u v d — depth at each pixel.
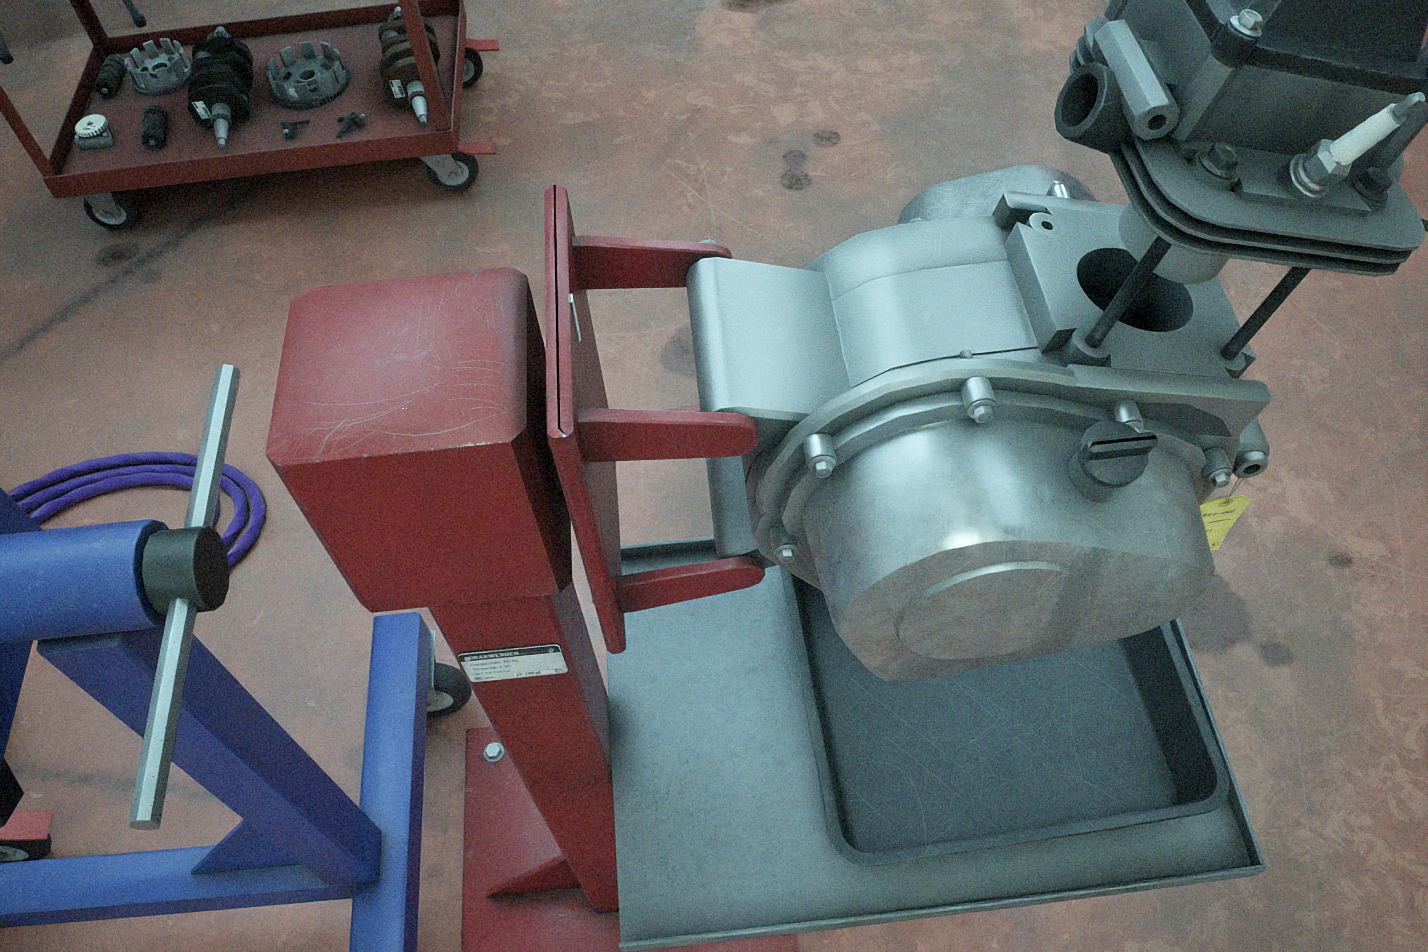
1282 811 1.439
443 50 2.215
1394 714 1.506
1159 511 0.543
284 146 2.067
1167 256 0.532
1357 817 1.429
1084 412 0.541
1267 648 1.570
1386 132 0.422
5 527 0.785
